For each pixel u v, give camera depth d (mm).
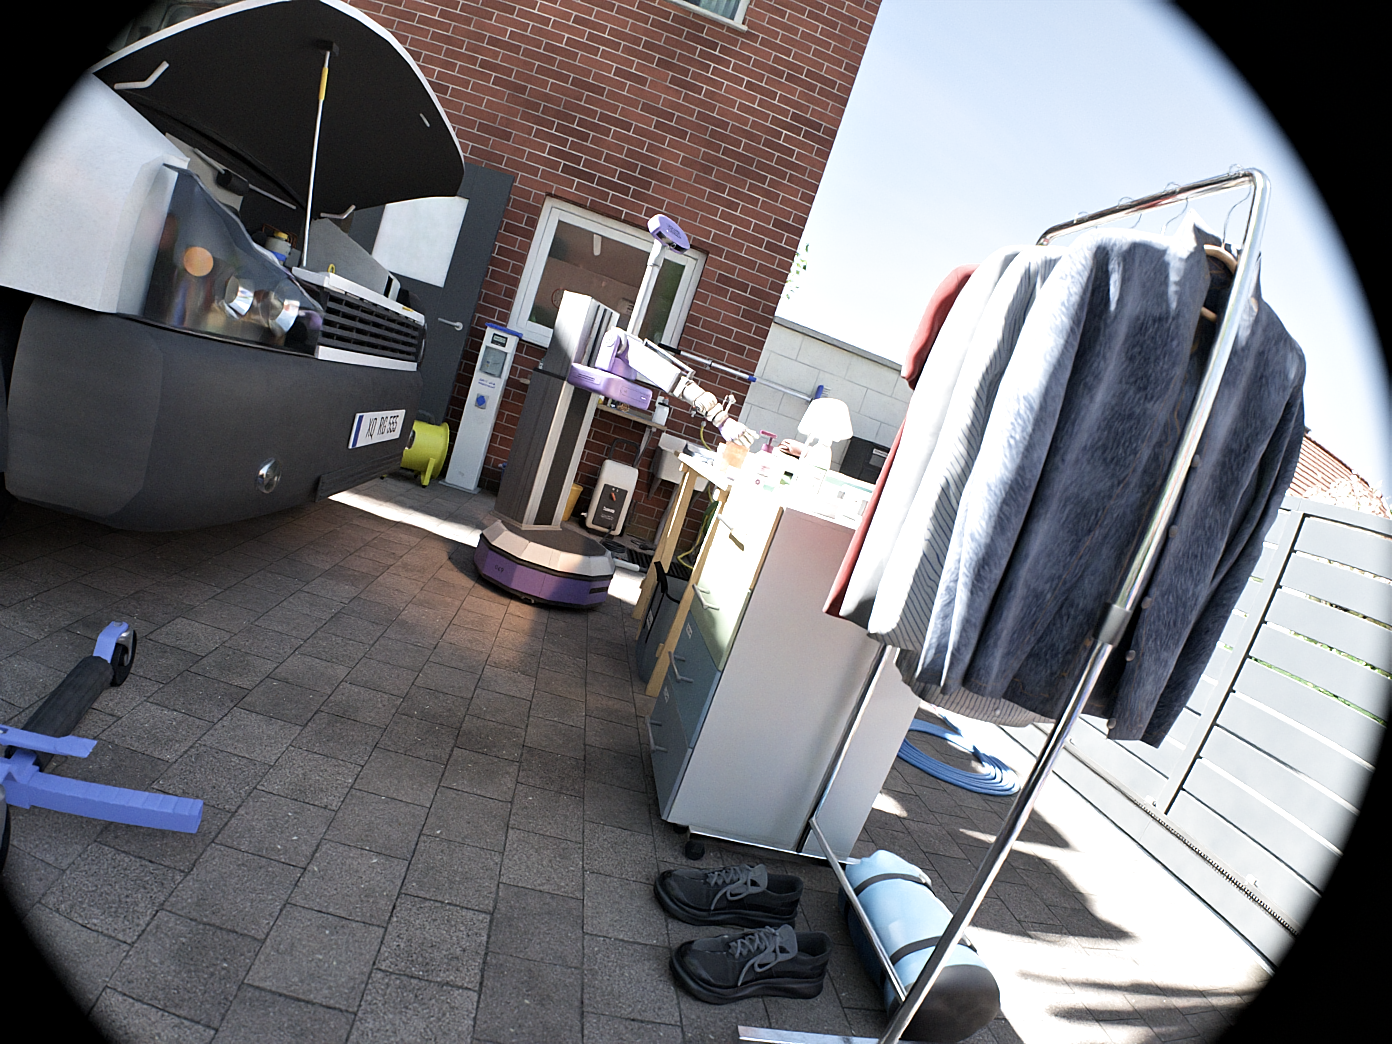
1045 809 2292
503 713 1744
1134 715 876
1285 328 781
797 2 4128
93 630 1400
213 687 1390
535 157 4207
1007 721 1005
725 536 1609
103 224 1092
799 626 1353
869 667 1392
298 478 1695
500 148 4169
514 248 4327
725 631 1381
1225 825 1867
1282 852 1637
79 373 1150
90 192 1068
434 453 4004
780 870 1464
